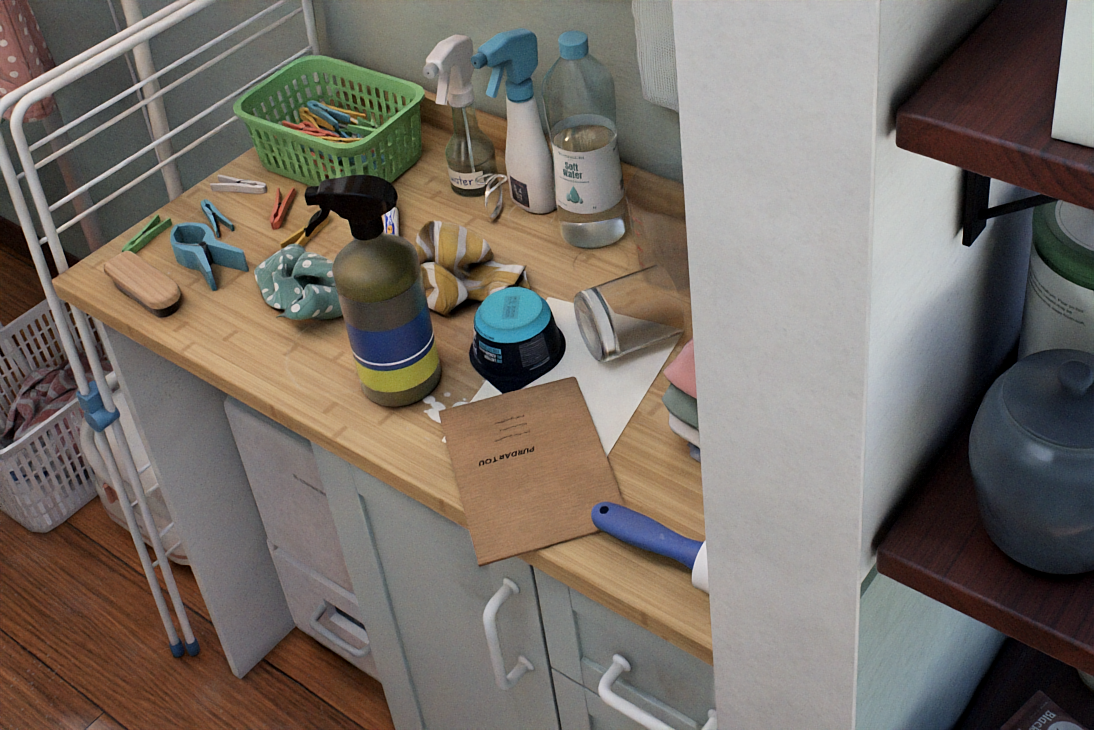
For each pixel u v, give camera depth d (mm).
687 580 1286
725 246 725
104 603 2315
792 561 835
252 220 1772
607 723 1448
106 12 2334
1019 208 747
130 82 2410
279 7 2026
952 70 658
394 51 1917
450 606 1540
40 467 2369
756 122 667
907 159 681
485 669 1573
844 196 658
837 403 737
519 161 1711
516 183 1734
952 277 794
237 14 2101
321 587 2035
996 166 618
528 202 1738
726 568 881
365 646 2004
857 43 607
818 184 664
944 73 656
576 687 1446
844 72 620
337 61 1891
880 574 850
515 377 1510
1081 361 744
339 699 2144
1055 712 1138
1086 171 592
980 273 836
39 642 2259
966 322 842
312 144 1756
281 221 1761
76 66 1639
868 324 694
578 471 1395
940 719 1105
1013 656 1201
